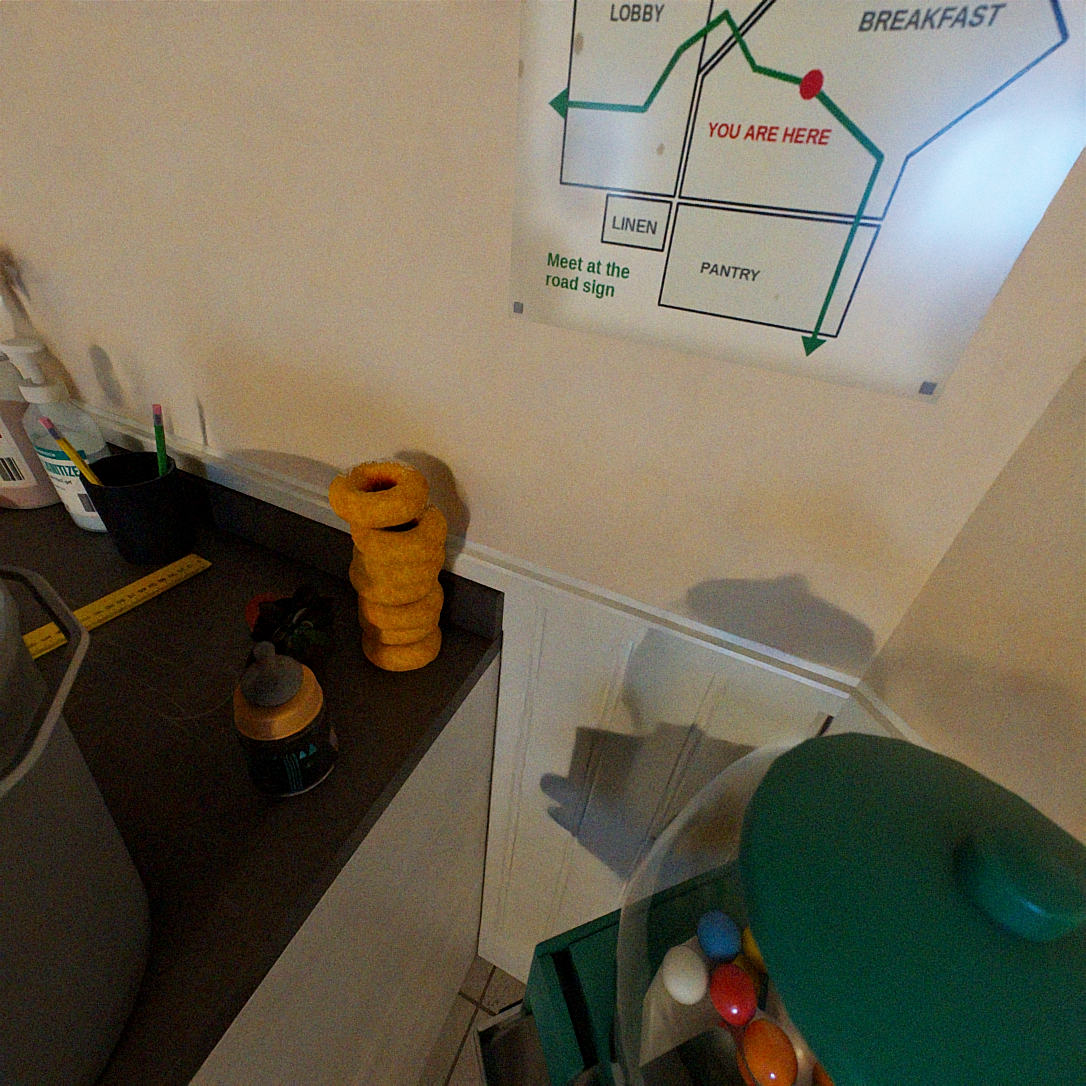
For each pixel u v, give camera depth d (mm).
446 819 596
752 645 451
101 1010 276
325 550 592
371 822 414
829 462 356
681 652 470
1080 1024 142
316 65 363
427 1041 895
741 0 266
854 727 423
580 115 314
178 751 424
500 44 316
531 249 362
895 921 156
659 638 472
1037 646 316
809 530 385
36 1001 231
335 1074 525
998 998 144
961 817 180
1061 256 268
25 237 564
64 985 245
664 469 407
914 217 278
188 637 516
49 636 498
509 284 380
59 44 436
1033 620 316
